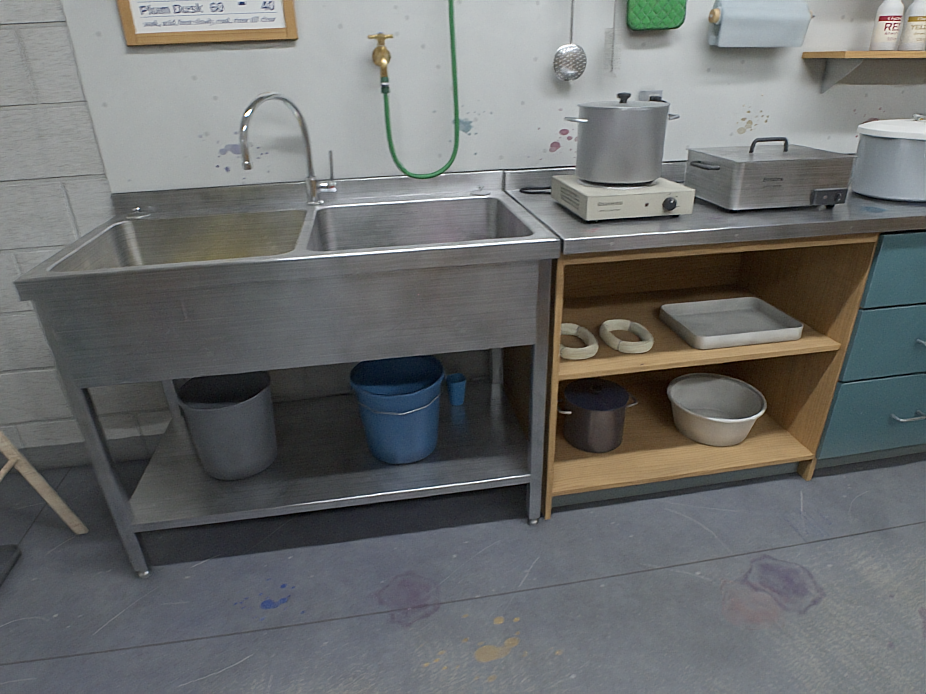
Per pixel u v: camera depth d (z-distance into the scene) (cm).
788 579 155.8
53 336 128.6
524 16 169.8
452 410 200.8
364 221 178.3
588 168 152.9
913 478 191.0
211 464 167.0
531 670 134.8
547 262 140.6
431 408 169.5
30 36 152.1
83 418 138.3
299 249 134.1
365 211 177.2
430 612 150.2
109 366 132.2
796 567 159.4
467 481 166.5
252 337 134.9
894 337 169.1
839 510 178.9
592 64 178.7
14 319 183.5
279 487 166.2
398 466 173.6
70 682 133.8
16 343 186.9
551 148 187.8
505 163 187.6
